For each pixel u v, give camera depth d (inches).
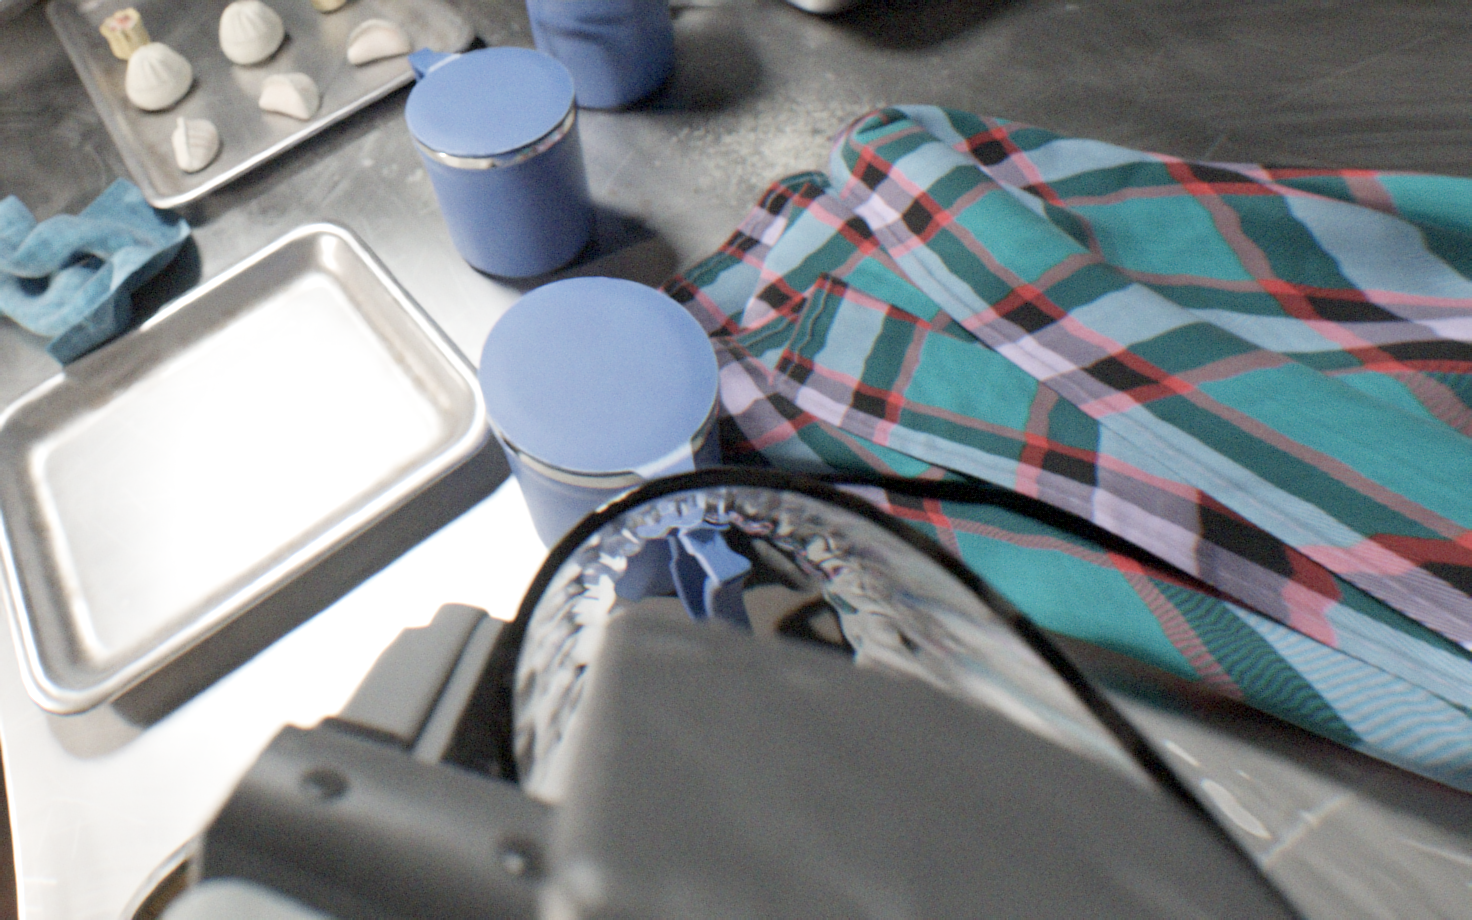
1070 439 14.72
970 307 16.72
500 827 3.32
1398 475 13.89
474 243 20.89
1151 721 13.23
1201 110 19.29
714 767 2.33
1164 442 14.43
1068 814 2.46
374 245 23.38
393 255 22.94
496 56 20.97
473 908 3.00
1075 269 16.18
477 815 3.37
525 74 20.18
